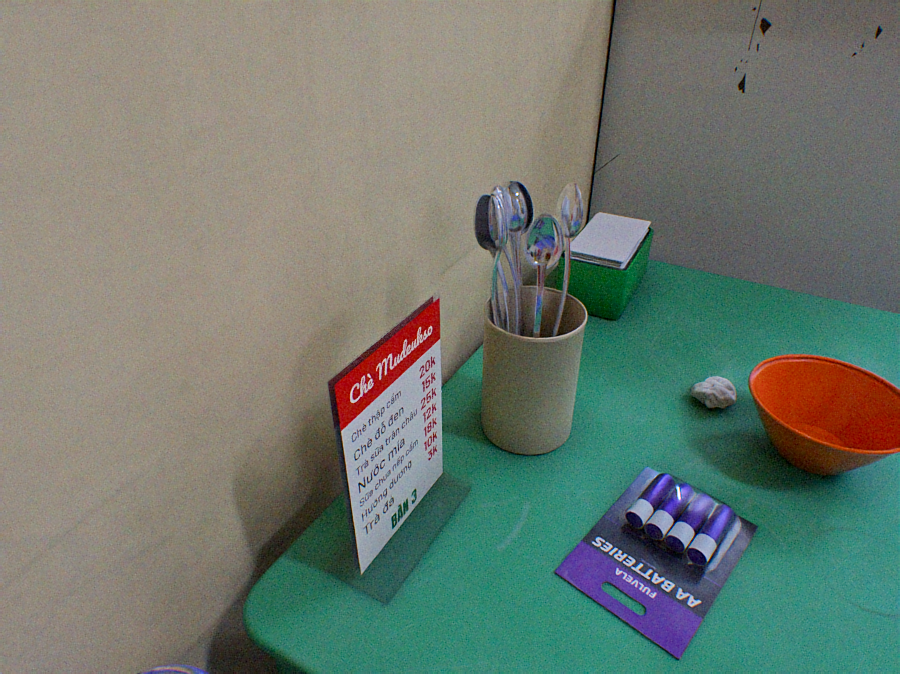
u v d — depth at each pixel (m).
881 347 0.609
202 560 0.379
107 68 0.248
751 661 0.345
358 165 0.407
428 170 0.486
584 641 0.355
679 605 0.372
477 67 0.510
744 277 0.840
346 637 0.357
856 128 0.697
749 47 0.711
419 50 0.432
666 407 0.532
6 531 0.264
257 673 0.468
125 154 0.265
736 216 0.807
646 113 0.802
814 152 0.728
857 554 0.405
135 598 0.339
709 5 0.710
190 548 0.366
